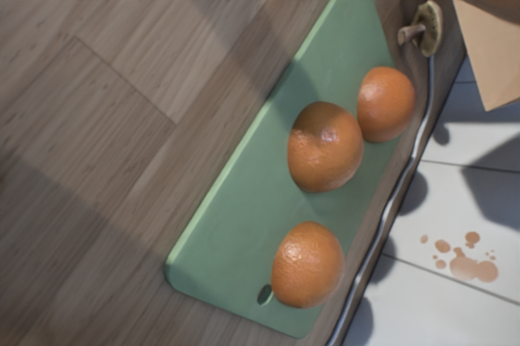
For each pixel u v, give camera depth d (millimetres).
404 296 355
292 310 270
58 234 142
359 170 308
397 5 319
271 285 243
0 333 134
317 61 234
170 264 178
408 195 419
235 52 191
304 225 251
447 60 445
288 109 221
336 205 289
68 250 146
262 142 209
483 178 377
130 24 147
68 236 145
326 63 242
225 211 198
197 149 185
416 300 347
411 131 401
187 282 187
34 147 130
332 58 246
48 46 128
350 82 270
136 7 148
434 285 345
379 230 378
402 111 277
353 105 279
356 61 271
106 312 164
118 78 148
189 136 179
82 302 155
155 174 169
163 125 167
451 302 328
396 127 284
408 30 313
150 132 163
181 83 170
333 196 283
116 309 167
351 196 306
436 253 361
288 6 215
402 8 327
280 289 238
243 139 204
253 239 220
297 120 227
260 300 247
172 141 173
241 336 241
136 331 178
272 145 216
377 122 280
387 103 272
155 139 166
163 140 169
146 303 179
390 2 308
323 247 238
